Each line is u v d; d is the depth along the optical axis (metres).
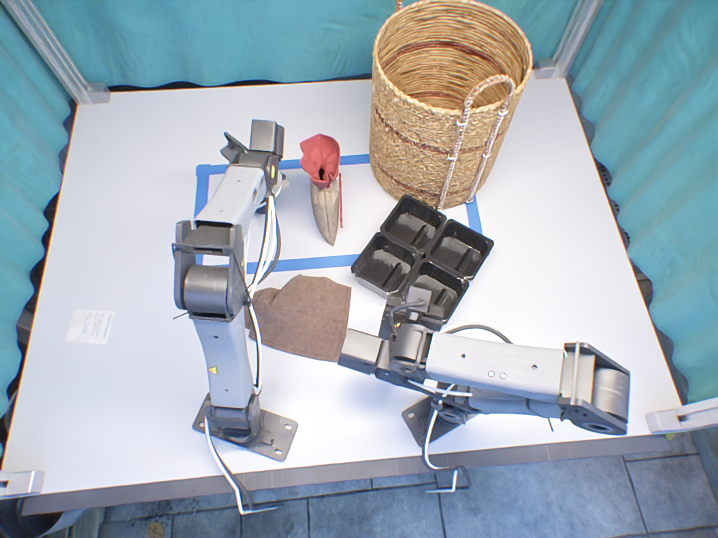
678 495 1.659
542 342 1.001
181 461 0.895
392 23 0.943
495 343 0.637
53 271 1.051
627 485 1.669
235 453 0.902
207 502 1.626
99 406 0.934
